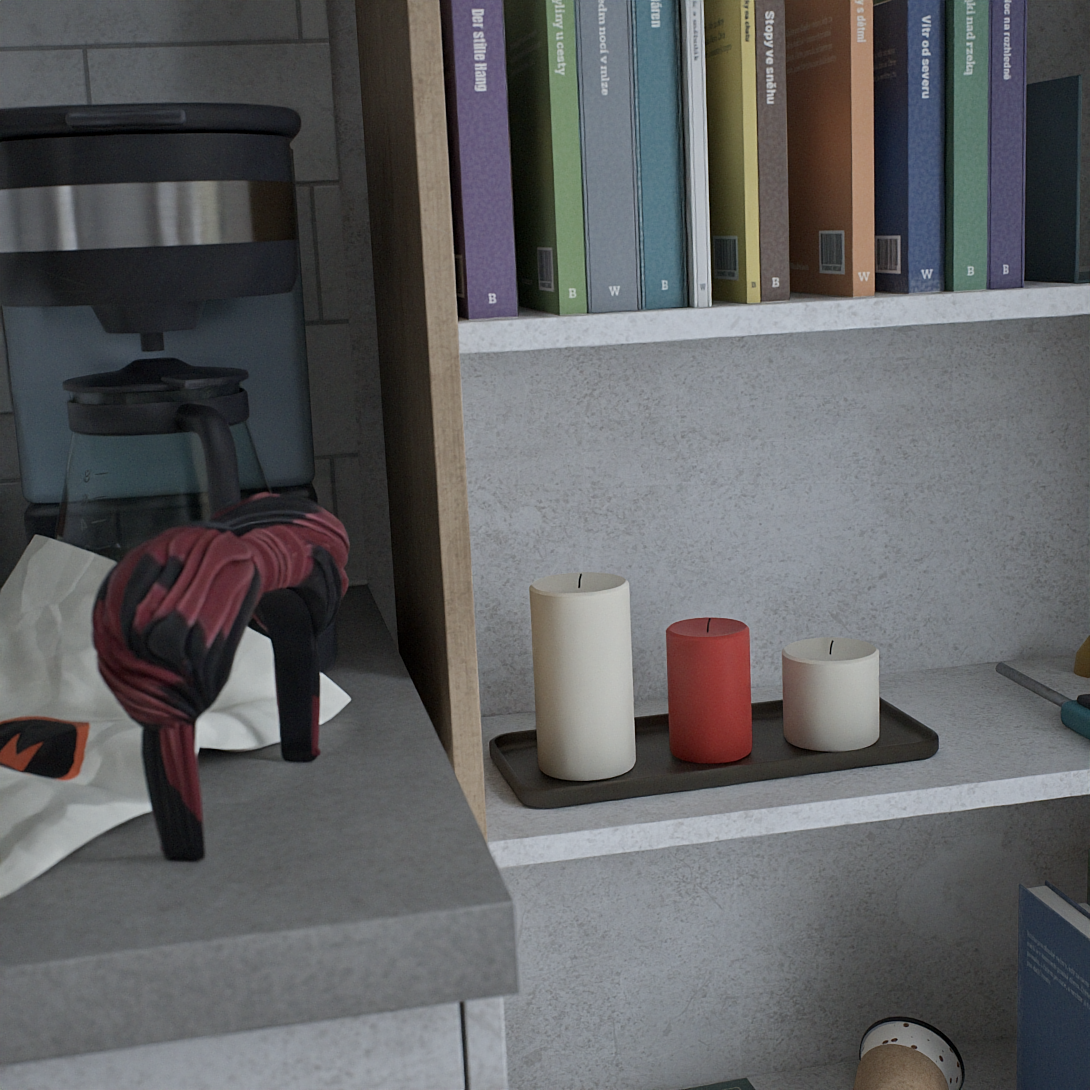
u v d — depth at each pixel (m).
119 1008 0.615
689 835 1.021
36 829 0.704
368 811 0.748
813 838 1.328
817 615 1.292
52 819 0.711
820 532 1.280
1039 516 1.316
